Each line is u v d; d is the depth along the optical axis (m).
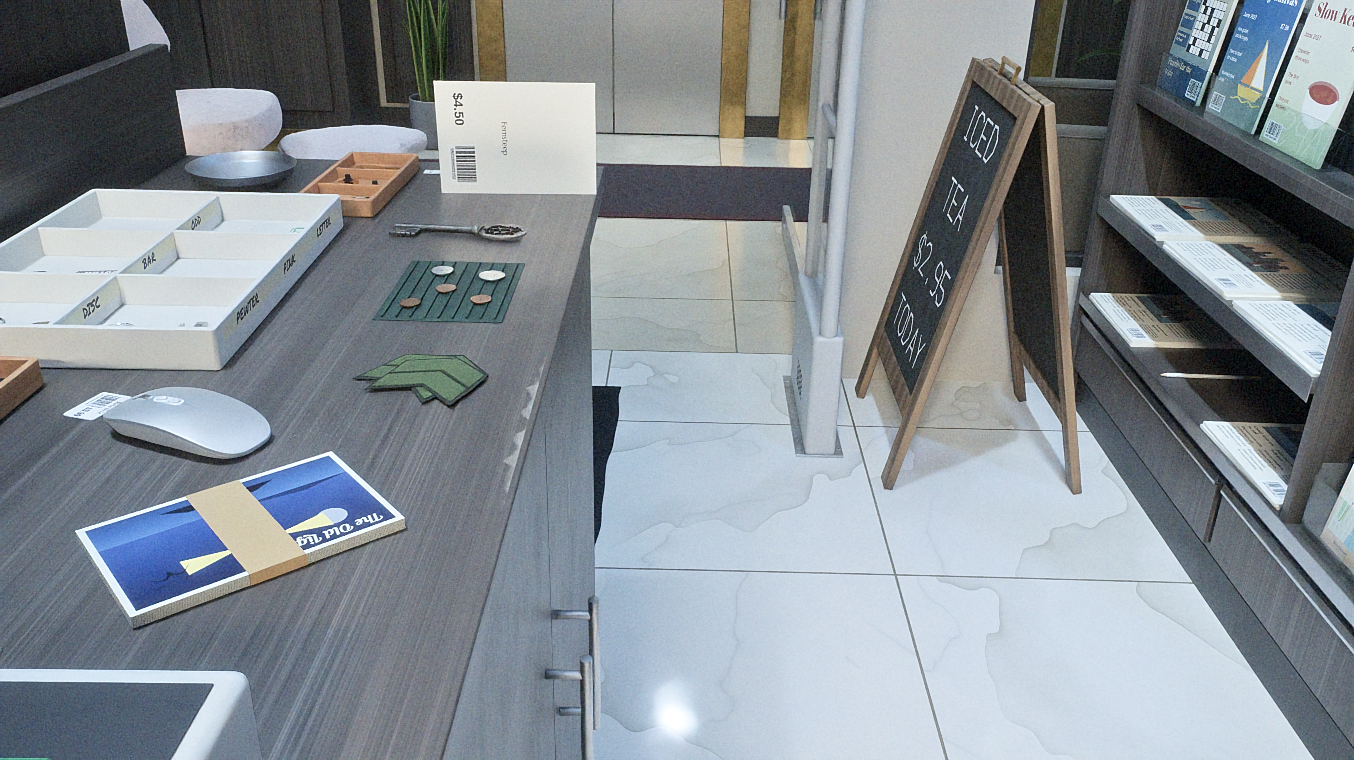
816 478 2.523
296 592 0.621
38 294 0.970
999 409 2.852
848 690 1.895
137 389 0.841
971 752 1.774
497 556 0.656
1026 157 2.360
